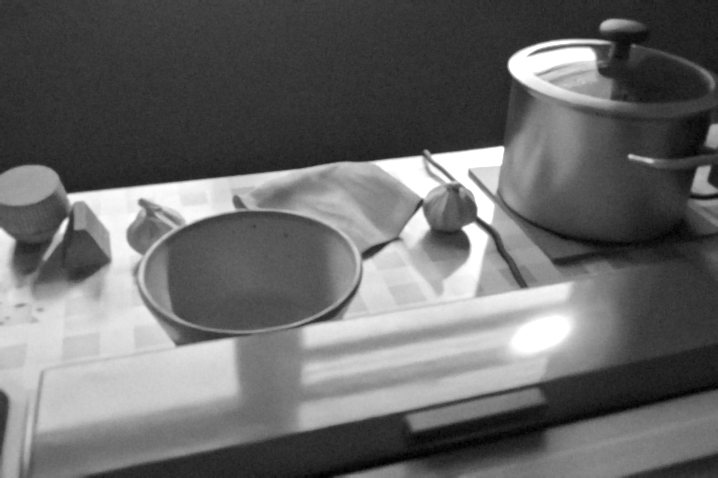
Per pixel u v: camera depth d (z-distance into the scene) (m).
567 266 0.613
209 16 1.095
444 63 1.254
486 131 1.355
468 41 1.245
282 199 0.673
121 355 0.501
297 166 1.275
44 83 1.075
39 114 1.097
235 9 1.101
